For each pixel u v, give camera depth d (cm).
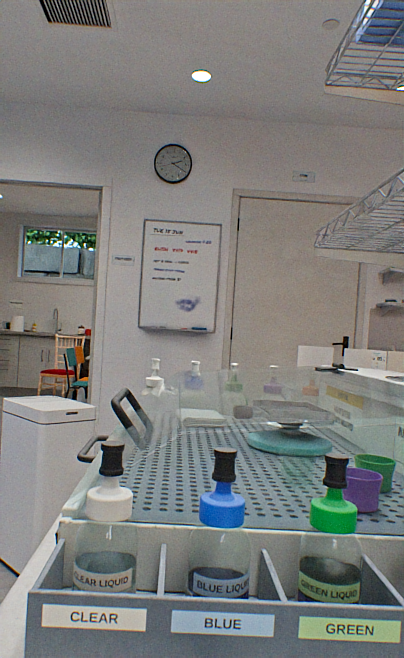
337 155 371.3
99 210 380.0
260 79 311.0
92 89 337.5
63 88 338.6
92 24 264.6
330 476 30.7
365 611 27.4
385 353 123.3
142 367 371.0
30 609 26.9
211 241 369.0
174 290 369.1
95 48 287.7
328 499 30.9
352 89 106.8
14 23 268.5
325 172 371.4
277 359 373.8
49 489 195.0
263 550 34.5
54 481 196.4
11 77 327.8
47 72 318.4
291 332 373.6
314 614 27.3
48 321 737.4
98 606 27.0
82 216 728.5
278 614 27.3
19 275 744.2
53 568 31.1
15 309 735.8
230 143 369.0
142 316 368.9
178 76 313.4
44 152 365.5
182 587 34.8
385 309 367.3
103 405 370.9
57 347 618.6
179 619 27.1
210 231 368.9
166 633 27.1
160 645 27.1
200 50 283.2
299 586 30.9
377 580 31.9
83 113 365.7
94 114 365.9
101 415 371.0
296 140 370.2
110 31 269.5
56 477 196.9
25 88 342.0
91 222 735.8
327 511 30.0
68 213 714.7
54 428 195.0
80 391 463.1
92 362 370.0
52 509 196.5
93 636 27.0
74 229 751.2
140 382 371.2
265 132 369.5
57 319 729.0
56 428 195.6
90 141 366.2
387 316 374.6
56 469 196.7
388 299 363.5
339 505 30.5
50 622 26.9
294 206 371.5
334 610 27.3
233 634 27.2
